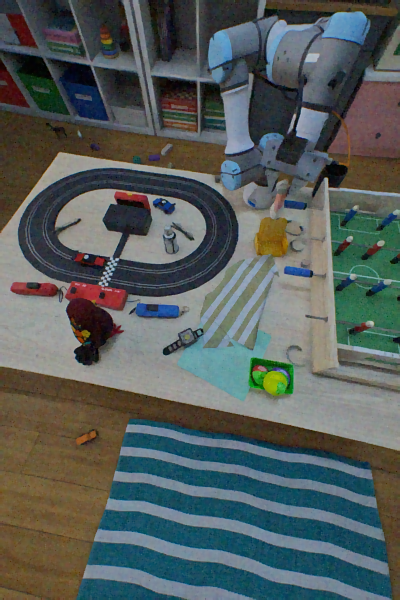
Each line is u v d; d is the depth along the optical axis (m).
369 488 0.945
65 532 0.890
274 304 0.688
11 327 0.651
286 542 0.878
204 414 1.055
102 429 1.027
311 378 0.599
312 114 0.403
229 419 1.047
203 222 0.823
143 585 0.830
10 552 0.871
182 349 0.629
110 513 0.903
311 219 0.815
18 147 1.850
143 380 0.594
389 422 0.559
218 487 0.939
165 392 0.582
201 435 1.012
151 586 0.829
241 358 0.618
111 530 0.884
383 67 1.423
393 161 1.819
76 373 0.600
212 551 0.865
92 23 1.587
